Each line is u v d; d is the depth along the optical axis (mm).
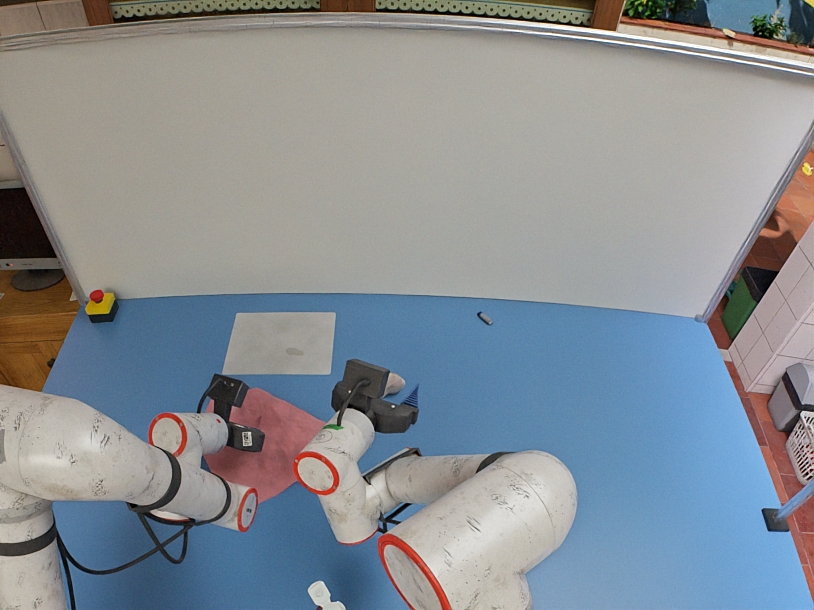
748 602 1104
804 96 953
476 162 1170
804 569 2062
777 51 4286
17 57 926
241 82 1009
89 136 1089
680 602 1103
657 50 902
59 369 1391
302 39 936
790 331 2157
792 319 2139
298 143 1137
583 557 1149
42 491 551
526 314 1501
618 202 1231
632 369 1414
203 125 1089
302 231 1348
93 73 969
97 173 1172
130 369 1386
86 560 1129
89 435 546
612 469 1257
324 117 1083
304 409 1322
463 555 508
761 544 1171
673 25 4279
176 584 1108
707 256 1339
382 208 1288
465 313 1495
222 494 850
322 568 1130
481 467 674
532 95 1022
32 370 2051
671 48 899
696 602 1104
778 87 945
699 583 1124
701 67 933
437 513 533
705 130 1045
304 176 1211
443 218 1308
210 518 864
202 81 1002
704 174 1137
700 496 1228
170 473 673
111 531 1162
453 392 1355
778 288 2218
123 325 1468
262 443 1092
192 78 995
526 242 1357
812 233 1967
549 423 1316
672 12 4346
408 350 1420
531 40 924
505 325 1476
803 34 4471
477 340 1444
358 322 1469
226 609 1085
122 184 1204
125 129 1083
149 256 1399
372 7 1070
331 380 1367
